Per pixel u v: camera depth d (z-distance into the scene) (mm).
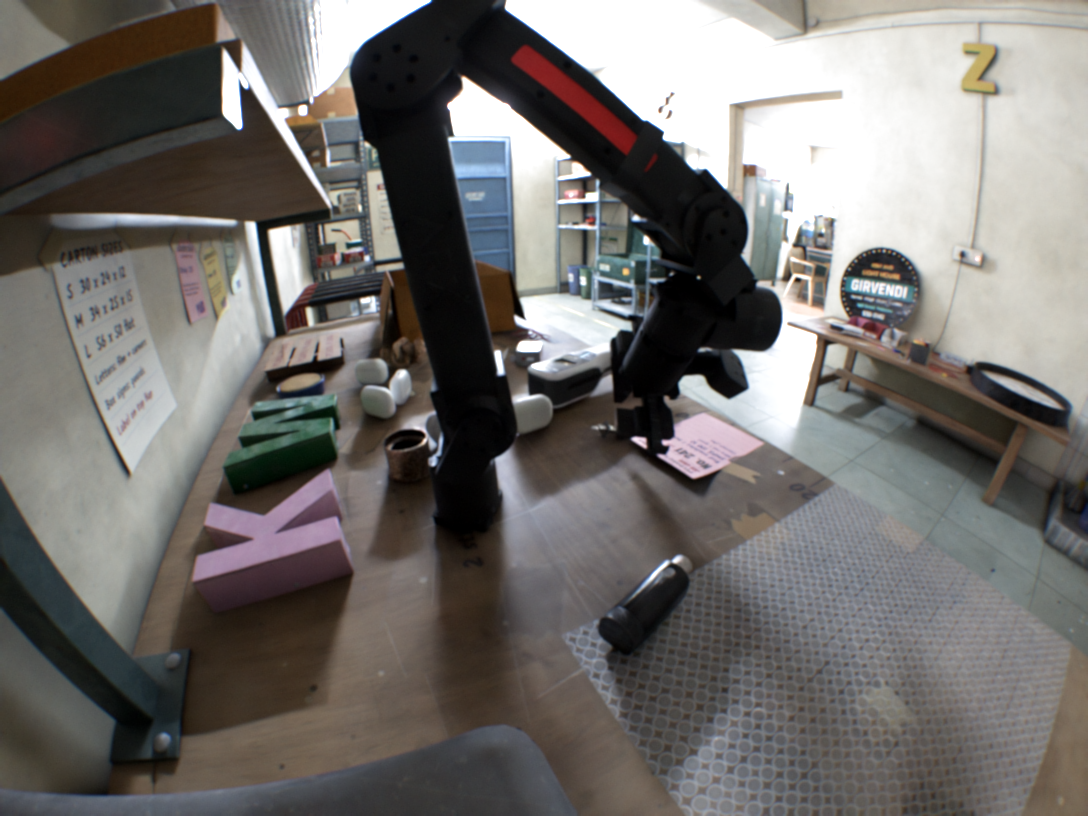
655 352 352
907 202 1849
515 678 240
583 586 311
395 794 67
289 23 319
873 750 159
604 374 632
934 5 1049
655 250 4136
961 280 1682
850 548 318
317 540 297
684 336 325
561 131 242
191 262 520
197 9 101
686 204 276
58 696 116
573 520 382
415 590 306
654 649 255
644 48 3319
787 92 2293
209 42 115
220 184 311
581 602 296
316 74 521
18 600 96
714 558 328
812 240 7365
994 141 1183
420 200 244
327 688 221
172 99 80
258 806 57
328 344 822
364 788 67
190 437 465
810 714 193
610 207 4769
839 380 2696
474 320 288
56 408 196
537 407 514
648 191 265
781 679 220
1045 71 701
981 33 909
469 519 361
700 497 404
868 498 1534
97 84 61
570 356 618
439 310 280
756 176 5670
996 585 960
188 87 81
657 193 267
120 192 200
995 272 1465
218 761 156
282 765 167
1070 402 1171
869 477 1671
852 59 1732
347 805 62
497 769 74
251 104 143
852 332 2080
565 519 383
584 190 5120
